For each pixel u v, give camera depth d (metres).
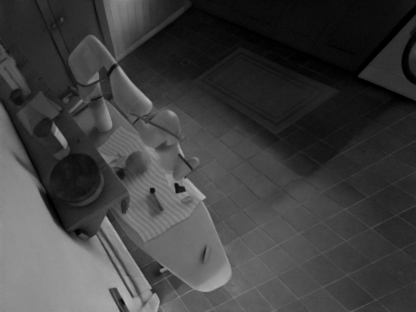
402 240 1.241
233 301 1.434
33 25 1.574
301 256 1.384
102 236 1.034
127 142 1.178
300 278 1.349
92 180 0.486
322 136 1.573
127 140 1.182
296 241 1.419
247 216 1.578
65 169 0.528
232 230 1.583
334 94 1.636
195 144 1.921
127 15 2.305
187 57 2.298
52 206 0.571
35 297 0.253
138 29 2.480
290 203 1.504
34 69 0.845
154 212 0.985
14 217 0.331
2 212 0.306
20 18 1.508
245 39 2.105
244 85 1.931
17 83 0.748
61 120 0.681
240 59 2.040
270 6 1.801
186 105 2.096
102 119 1.165
